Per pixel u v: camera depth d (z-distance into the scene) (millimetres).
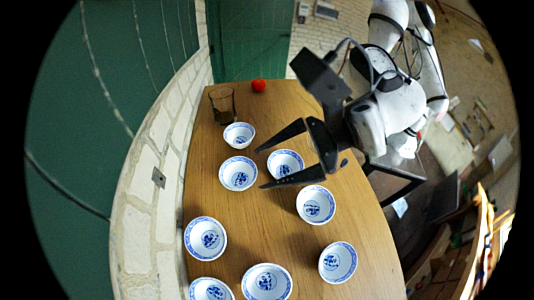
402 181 1359
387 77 151
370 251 230
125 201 113
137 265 87
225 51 1409
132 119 125
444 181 988
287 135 280
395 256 210
